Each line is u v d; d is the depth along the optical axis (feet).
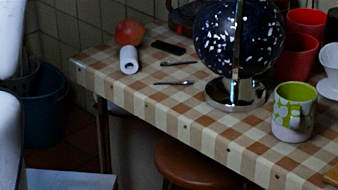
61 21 8.676
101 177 4.603
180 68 5.134
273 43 4.248
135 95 4.808
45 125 8.172
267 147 4.206
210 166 5.571
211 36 4.234
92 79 5.146
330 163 4.059
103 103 5.538
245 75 4.364
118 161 7.075
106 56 5.317
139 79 4.985
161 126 4.720
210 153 4.420
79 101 9.182
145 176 7.161
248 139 4.284
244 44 4.172
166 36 5.637
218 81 4.840
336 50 4.797
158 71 5.093
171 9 5.515
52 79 8.629
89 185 4.528
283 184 4.017
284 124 4.171
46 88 8.797
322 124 4.436
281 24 4.303
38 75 8.763
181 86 4.889
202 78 4.993
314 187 3.861
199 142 4.460
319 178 3.931
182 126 4.534
